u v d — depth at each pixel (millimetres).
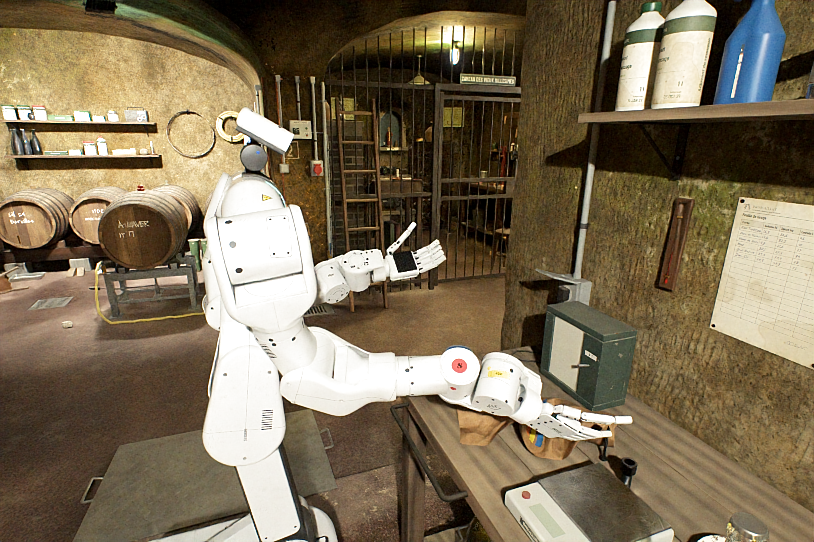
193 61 5726
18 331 3661
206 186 6188
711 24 849
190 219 5371
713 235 984
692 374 1062
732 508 855
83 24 5016
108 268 5410
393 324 3868
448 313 4122
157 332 3667
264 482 984
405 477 1408
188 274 4049
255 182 721
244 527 1132
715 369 1008
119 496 1918
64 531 1821
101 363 3161
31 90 5253
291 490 1023
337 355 851
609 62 1209
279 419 894
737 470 954
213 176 6181
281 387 771
